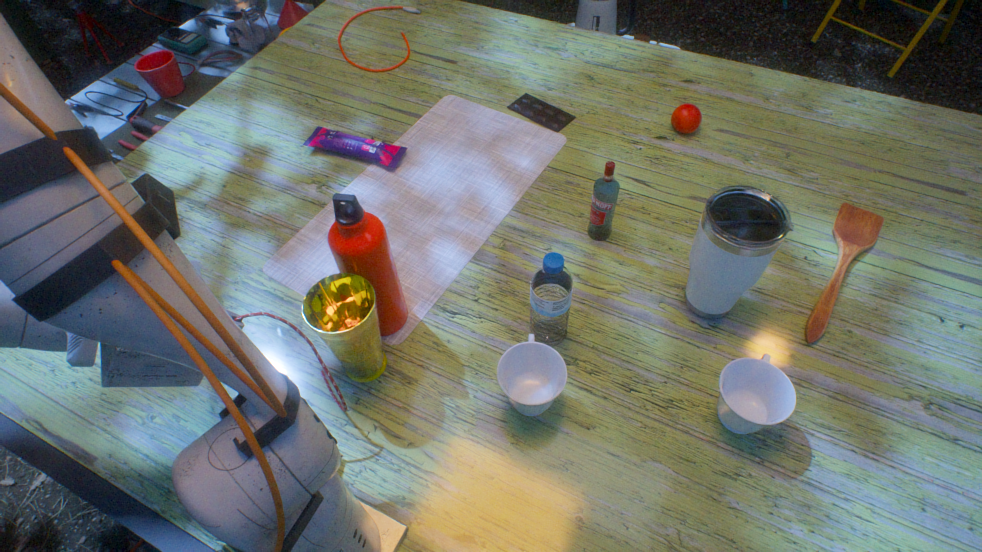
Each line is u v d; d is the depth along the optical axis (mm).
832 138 1092
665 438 750
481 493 717
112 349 533
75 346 499
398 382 815
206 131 1179
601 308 877
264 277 940
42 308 339
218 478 400
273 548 450
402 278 926
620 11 3056
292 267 949
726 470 722
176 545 696
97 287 341
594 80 1234
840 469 717
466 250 956
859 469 717
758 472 719
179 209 1044
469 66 1284
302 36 1388
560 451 745
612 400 785
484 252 954
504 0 3175
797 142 1089
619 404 781
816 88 1187
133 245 350
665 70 1246
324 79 1275
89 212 337
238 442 407
